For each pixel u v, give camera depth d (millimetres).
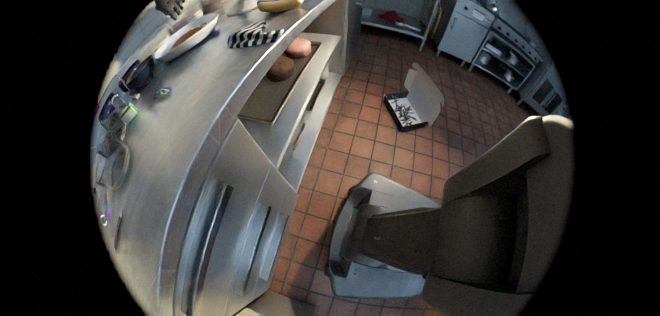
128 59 270
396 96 1368
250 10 414
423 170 1144
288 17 361
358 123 1295
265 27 335
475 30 1155
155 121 230
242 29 305
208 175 264
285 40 330
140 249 135
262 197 504
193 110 232
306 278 878
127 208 158
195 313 177
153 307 95
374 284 557
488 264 123
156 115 236
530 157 84
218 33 358
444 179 1115
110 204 153
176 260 167
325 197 1078
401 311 771
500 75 1500
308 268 904
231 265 372
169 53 275
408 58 1678
